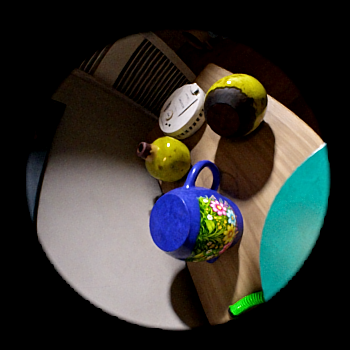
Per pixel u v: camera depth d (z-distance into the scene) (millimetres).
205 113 196
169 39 1824
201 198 142
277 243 51
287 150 178
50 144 205
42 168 174
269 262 51
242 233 198
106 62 495
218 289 199
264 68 988
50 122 225
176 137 320
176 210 136
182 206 132
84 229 182
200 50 1630
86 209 202
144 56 545
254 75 1047
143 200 304
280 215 52
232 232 151
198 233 123
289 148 176
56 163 206
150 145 233
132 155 381
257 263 173
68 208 182
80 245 165
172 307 193
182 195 142
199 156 283
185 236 121
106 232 203
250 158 213
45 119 218
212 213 135
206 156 271
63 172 208
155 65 591
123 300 157
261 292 149
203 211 131
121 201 261
